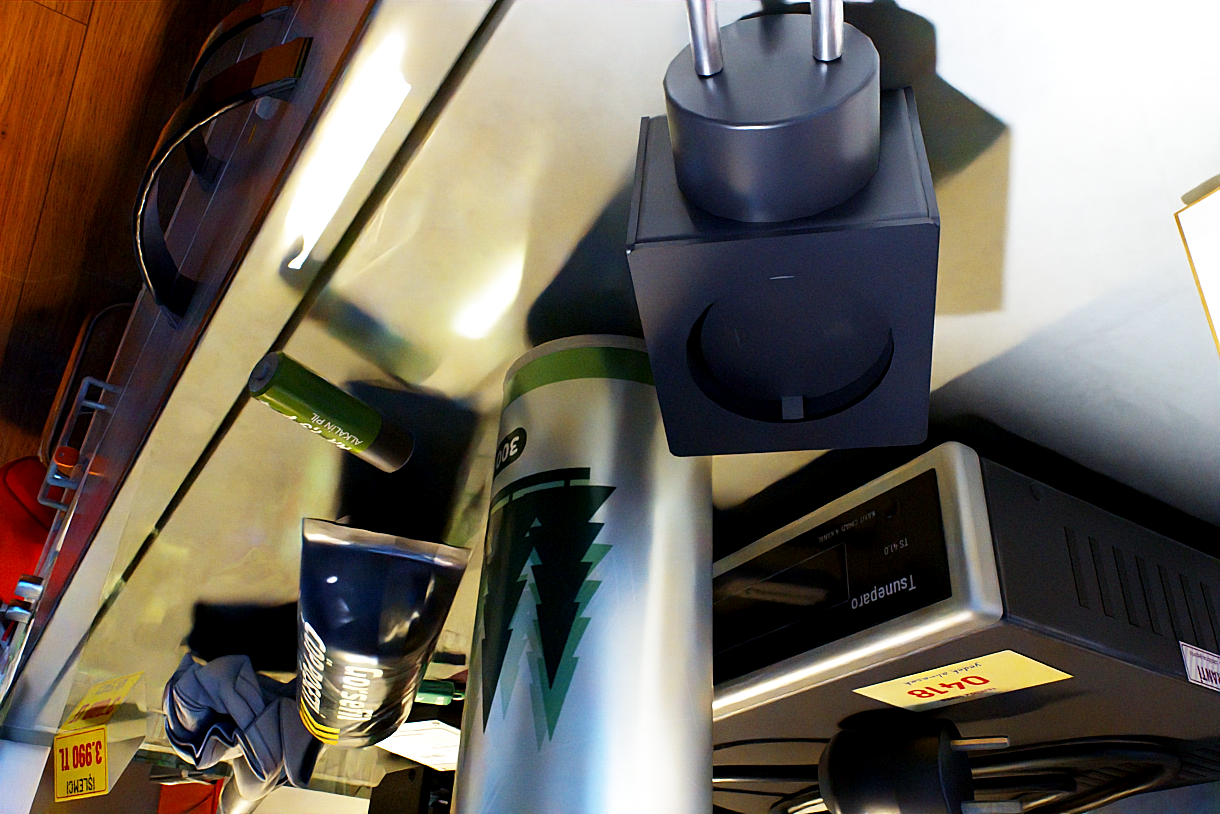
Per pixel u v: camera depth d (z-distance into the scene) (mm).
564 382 250
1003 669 293
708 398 193
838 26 157
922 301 171
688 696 218
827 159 159
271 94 304
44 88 1488
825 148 158
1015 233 235
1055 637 271
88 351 2068
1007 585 268
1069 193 224
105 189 1662
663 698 213
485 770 207
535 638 217
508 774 203
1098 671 291
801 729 357
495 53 200
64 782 644
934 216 160
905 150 173
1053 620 272
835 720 346
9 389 2210
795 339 188
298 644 359
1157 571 311
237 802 665
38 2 1363
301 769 473
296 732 465
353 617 321
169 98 1492
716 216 170
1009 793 425
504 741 208
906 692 315
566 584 221
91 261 1822
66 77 1469
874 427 195
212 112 311
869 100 159
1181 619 307
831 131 156
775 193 162
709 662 231
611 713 206
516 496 240
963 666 292
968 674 298
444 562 324
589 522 228
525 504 237
